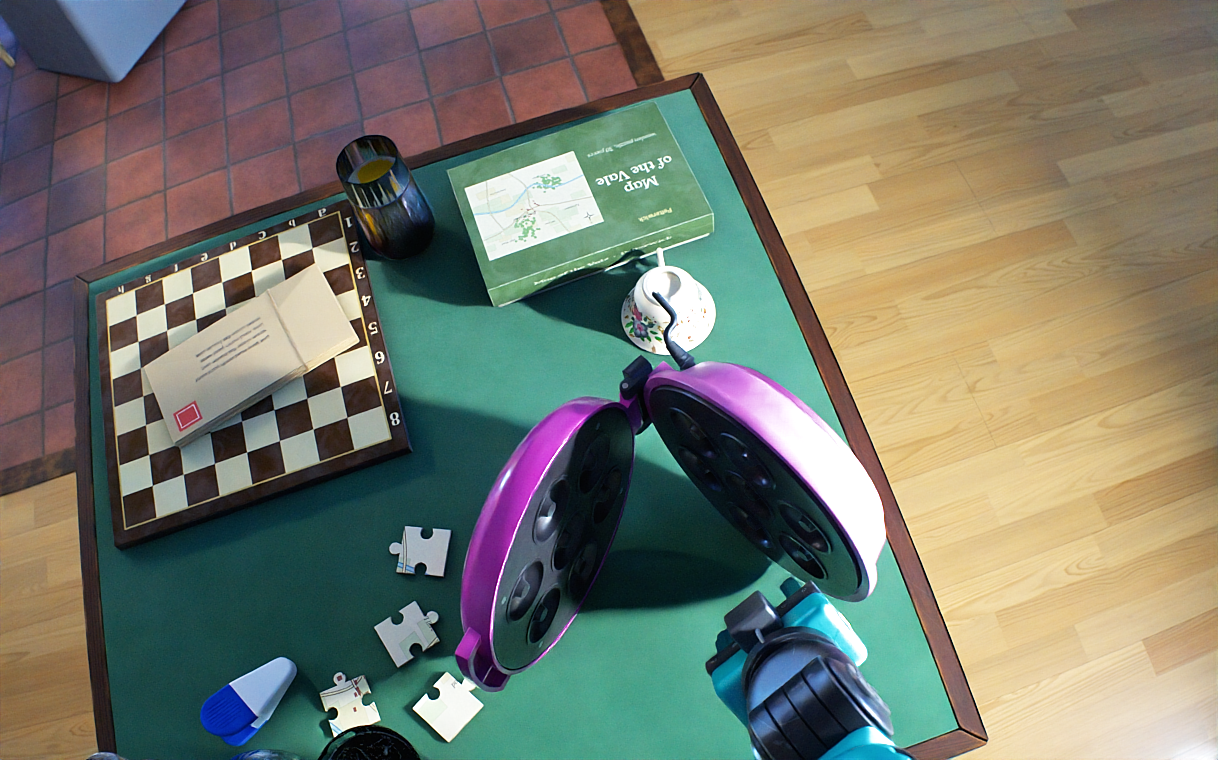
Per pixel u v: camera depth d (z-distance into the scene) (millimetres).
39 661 1721
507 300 1033
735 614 673
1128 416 1633
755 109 2025
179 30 2418
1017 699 1467
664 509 929
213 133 2224
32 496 1876
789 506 757
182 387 1030
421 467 982
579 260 1011
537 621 833
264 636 929
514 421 989
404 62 2226
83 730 1652
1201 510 1541
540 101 2113
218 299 1089
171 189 2168
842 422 940
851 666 566
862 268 1831
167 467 1007
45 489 1878
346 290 1068
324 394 1016
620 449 844
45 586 1786
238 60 2323
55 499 1865
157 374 1043
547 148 1075
